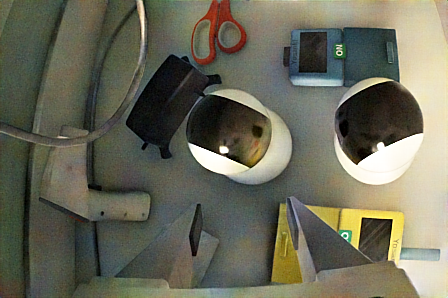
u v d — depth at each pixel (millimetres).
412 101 183
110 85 468
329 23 338
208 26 408
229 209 357
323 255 108
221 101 235
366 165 204
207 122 232
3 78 354
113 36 481
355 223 274
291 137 306
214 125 230
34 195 388
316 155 325
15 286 356
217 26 402
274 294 71
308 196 322
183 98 362
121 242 414
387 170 201
